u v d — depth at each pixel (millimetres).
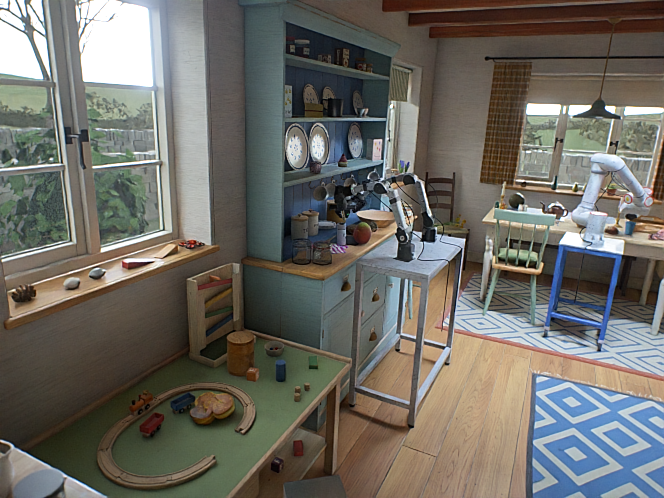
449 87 5098
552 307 3534
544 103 4835
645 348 3498
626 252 3661
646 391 2953
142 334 1876
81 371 1646
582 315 4040
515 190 5043
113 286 1683
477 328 3715
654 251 3577
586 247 3322
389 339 3439
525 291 4540
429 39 4751
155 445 1523
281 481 1909
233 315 2181
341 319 2539
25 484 786
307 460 2028
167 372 1937
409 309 3837
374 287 2941
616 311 4153
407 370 3082
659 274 4097
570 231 3761
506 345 3471
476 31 4508
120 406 1710
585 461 2320
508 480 2188
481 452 2362
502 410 2705
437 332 3632
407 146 4941
